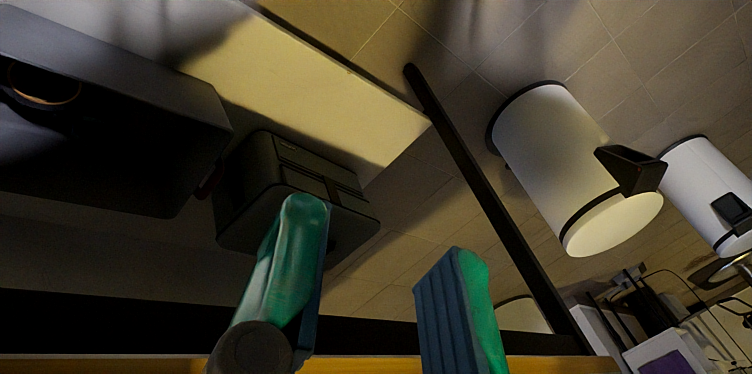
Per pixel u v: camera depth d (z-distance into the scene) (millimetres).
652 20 1260
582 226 1079
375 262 1775
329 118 879
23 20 551
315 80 801
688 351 2616
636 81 1451
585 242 1138
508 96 1299
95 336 217
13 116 664
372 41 1006
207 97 692
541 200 1199
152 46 660
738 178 1727
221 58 710
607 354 2792
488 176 1581
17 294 205
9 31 520
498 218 813
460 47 1104
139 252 992
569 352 622
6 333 193
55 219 840
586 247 1166
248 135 843
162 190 787
